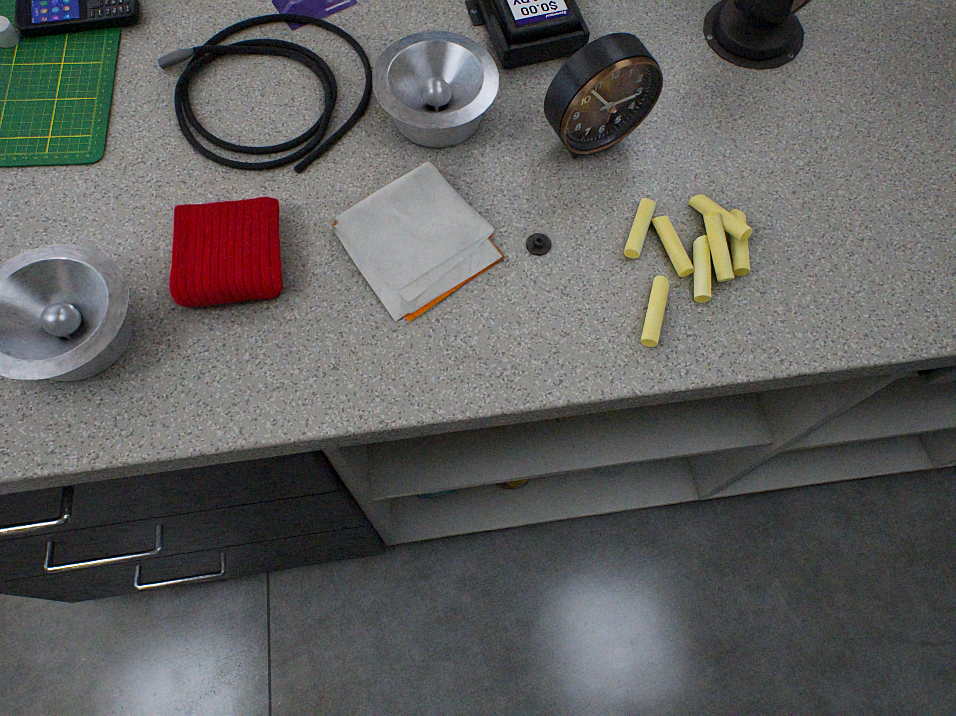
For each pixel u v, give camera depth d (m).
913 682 1.421
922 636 1.455
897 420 1.172
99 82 0.761
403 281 0.666
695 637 1.442
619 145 0.747
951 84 0.788
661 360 0.648
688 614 1.459
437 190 0.703
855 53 0.804
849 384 0.881
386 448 1.072
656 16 0.823
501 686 1.398
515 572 1.484
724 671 1.419
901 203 0.724
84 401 0.621
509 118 0.759
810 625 1.457
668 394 0.642
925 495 1.571
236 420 0.616
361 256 0.679
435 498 1.425
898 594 1.486
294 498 0.854
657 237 0.702
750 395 1.120
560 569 1.489
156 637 1.421
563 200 0.718
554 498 1.430
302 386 0.630
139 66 0.775
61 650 1.410
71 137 0.731
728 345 0.656
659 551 1.508
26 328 0.613
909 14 0.829
